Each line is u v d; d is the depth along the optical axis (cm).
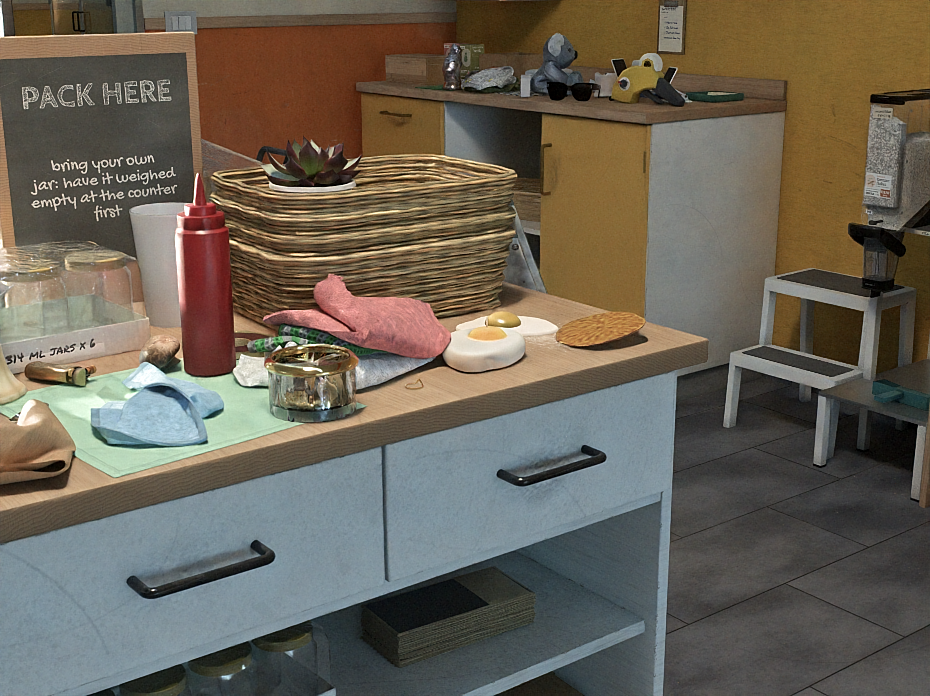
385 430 122.3
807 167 391.9
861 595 270.2
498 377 134.1
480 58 470.5
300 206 143.2
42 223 156.0
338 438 119.1
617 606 164.0
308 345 125.9
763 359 361.3
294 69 477.0
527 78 401.4
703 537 298.8
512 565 175.6
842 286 359.7
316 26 478.7
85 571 107.6
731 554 289.8
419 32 507.3
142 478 107.6
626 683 165.7
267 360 121.3
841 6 372.4
